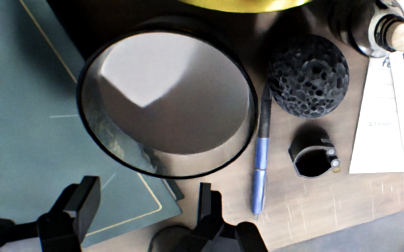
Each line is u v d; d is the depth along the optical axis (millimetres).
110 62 172
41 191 229
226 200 309
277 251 1368
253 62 258
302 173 297
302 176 295
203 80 191
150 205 261
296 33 259
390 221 1512
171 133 199
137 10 218
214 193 220
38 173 223
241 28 244
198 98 195
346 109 306
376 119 319
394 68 297
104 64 171
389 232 1545
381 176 359
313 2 252
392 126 329
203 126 204
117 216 256
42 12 185
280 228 346
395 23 185
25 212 232
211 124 205
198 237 168
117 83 177
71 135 219
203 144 209
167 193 261
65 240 144
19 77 195
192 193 294
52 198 233
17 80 195
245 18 242
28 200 229
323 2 255
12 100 199
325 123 305
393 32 179
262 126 277
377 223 1489
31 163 219
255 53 256
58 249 139
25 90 199
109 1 211
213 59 188
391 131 332
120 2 213
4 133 206
